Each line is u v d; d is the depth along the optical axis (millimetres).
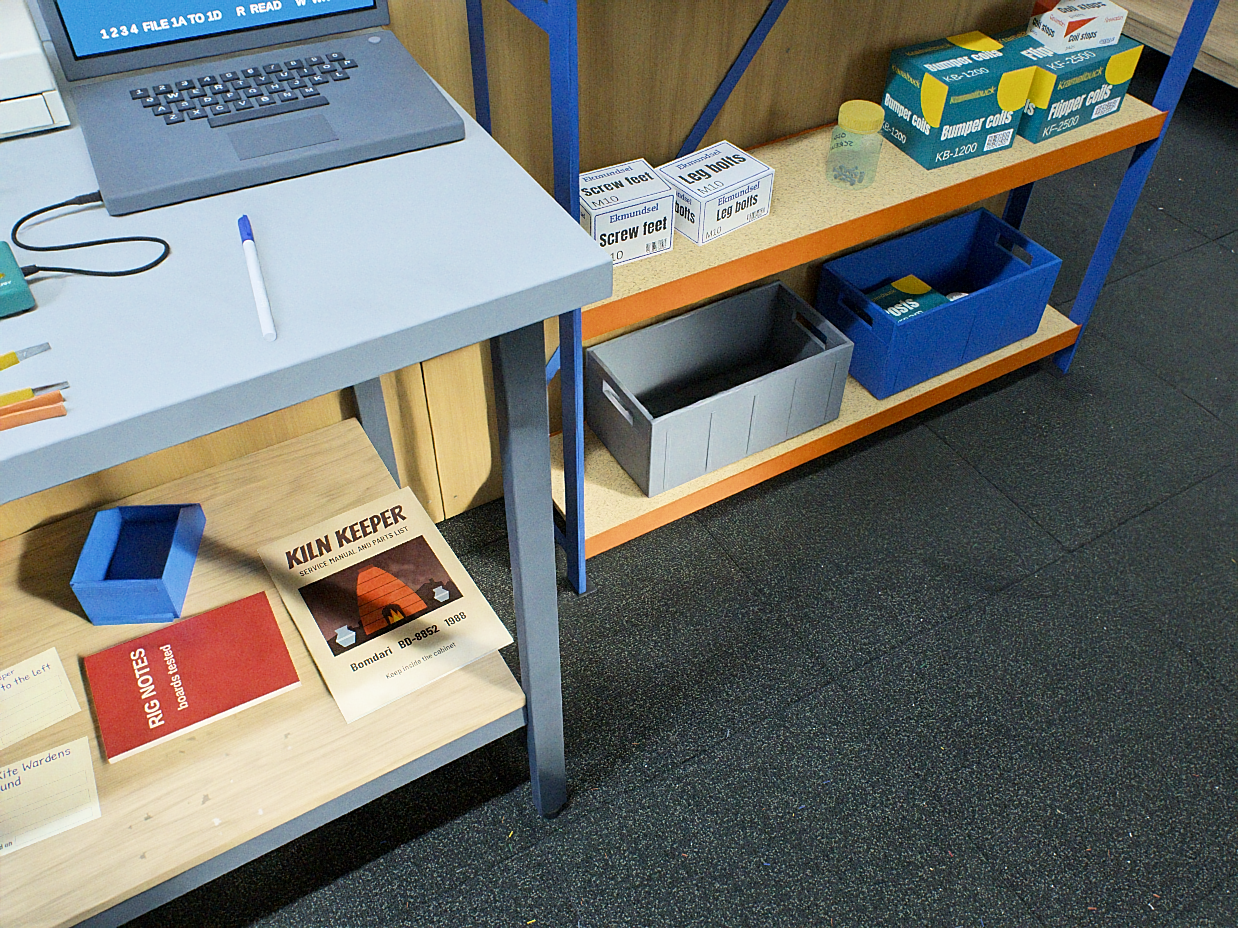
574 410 1417
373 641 1267
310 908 1347
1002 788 1480
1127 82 1673
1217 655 1643
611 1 1343
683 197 1402
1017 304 1887
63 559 1350
